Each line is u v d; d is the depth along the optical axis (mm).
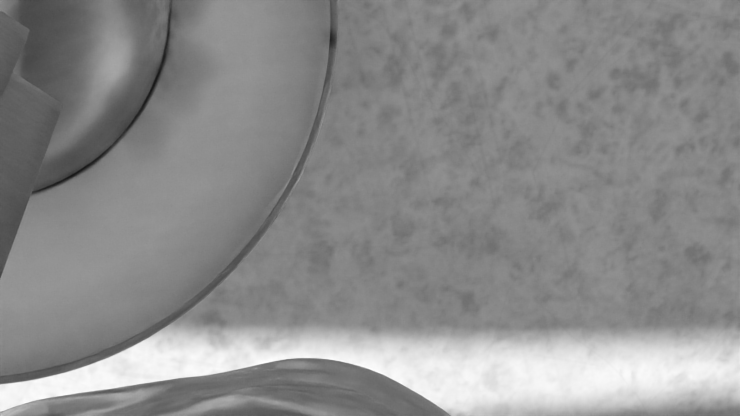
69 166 184
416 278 261
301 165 196
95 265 191
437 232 259
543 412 278
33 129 51
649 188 265
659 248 271
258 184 195
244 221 195
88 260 191
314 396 60
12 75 53
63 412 63
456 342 268
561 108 255
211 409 57
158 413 58
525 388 275
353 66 243
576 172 261
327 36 197
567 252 266
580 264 268
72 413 63
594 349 276
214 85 193
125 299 192
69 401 64
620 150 261
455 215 258
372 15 241
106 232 191
